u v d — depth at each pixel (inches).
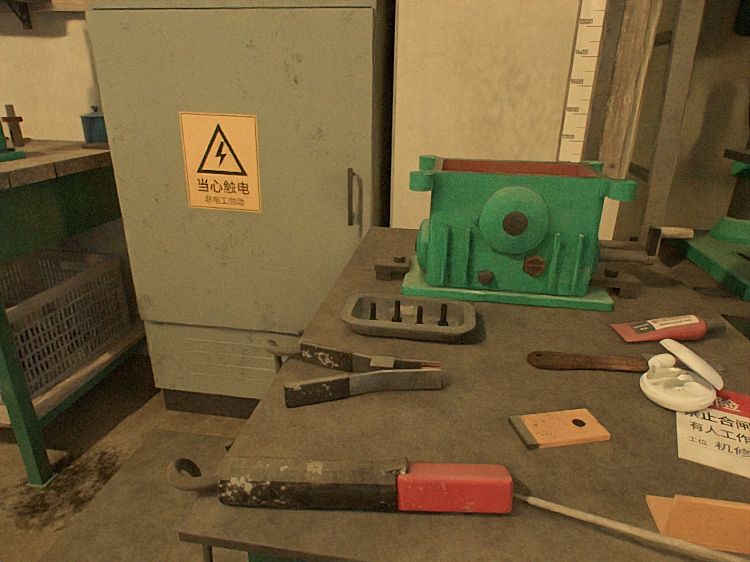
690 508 13.20
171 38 45.95
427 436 17.75
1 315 45.95
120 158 51.18
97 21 46.46
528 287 28.04
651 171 40.90
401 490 14.19
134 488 52.10
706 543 13.54
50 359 60.70
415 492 14.17
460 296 28.69
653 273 33.47
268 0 44.09
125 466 55.03
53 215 51.10
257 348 57.79
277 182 49.41
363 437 17.65
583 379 21.32
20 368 48.46
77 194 54.15
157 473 54.12
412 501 14.20
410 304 26.54
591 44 35.72
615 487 15.62
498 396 20.07
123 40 46.72
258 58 45.36
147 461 55.79
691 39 36.92
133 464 55.33
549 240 26.88
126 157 51.03
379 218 53.98
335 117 46.19
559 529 14.12
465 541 13.70
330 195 49.03
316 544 13.55
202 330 58.30
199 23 45.07
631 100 36.63
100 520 48.27
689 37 36.90
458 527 14.13
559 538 13.84
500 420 18.65
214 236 52.74
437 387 20.24
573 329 25.66
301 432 17.85
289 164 48.54
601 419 18.78
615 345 24.14
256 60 45.45
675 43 37.18
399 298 26.59
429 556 13.25
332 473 14.28
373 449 17.08
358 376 19.58
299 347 22.14
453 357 22.87
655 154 40.20
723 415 19.01
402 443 17.38
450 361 22.54
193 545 45.83
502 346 23.90
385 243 38.86
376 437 17.66
